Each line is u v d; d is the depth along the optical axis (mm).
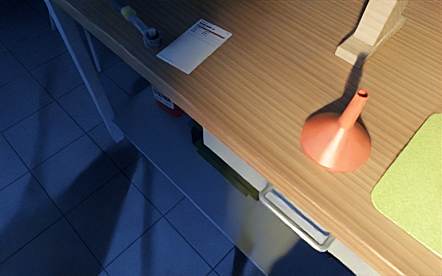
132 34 592
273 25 609
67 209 1337
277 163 442
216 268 1212
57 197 1367
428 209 403
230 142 481
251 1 651
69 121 1593
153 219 1316
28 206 1343
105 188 1392
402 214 399
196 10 634
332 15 627
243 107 497
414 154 448
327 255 1056
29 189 1387
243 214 1149
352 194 417
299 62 553
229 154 618
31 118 1602
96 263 1218
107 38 599
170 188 1394
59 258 1227
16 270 1202
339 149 423
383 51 570
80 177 1421
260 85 523
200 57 556
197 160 1272
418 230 388
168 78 530
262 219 1139
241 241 1095
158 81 543
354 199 413
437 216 397
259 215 1147
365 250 387
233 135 467
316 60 556
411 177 427
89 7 637
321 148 432
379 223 395
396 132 472
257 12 631
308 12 632
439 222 393
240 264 1220
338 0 655
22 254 1234
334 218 399
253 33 596
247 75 535
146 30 568
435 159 443
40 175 1425
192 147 1306
